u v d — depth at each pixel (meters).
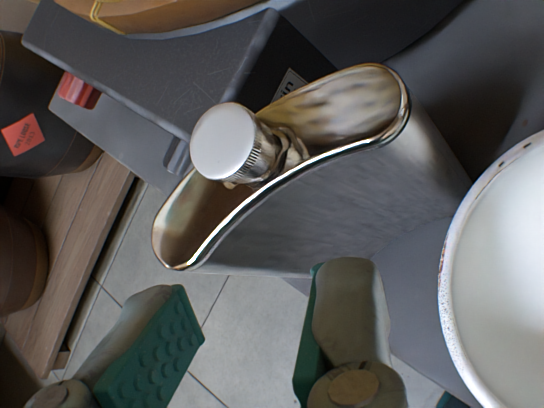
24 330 1.132
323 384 0.061
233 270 0.169
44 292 1.109
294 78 0.232
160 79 0.228
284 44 0.215
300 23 0.213
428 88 0.266
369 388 0.057
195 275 0.976
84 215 1.071
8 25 1.057
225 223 0.144
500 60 0.247
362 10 0.214
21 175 0.943
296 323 0.850
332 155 0.131
